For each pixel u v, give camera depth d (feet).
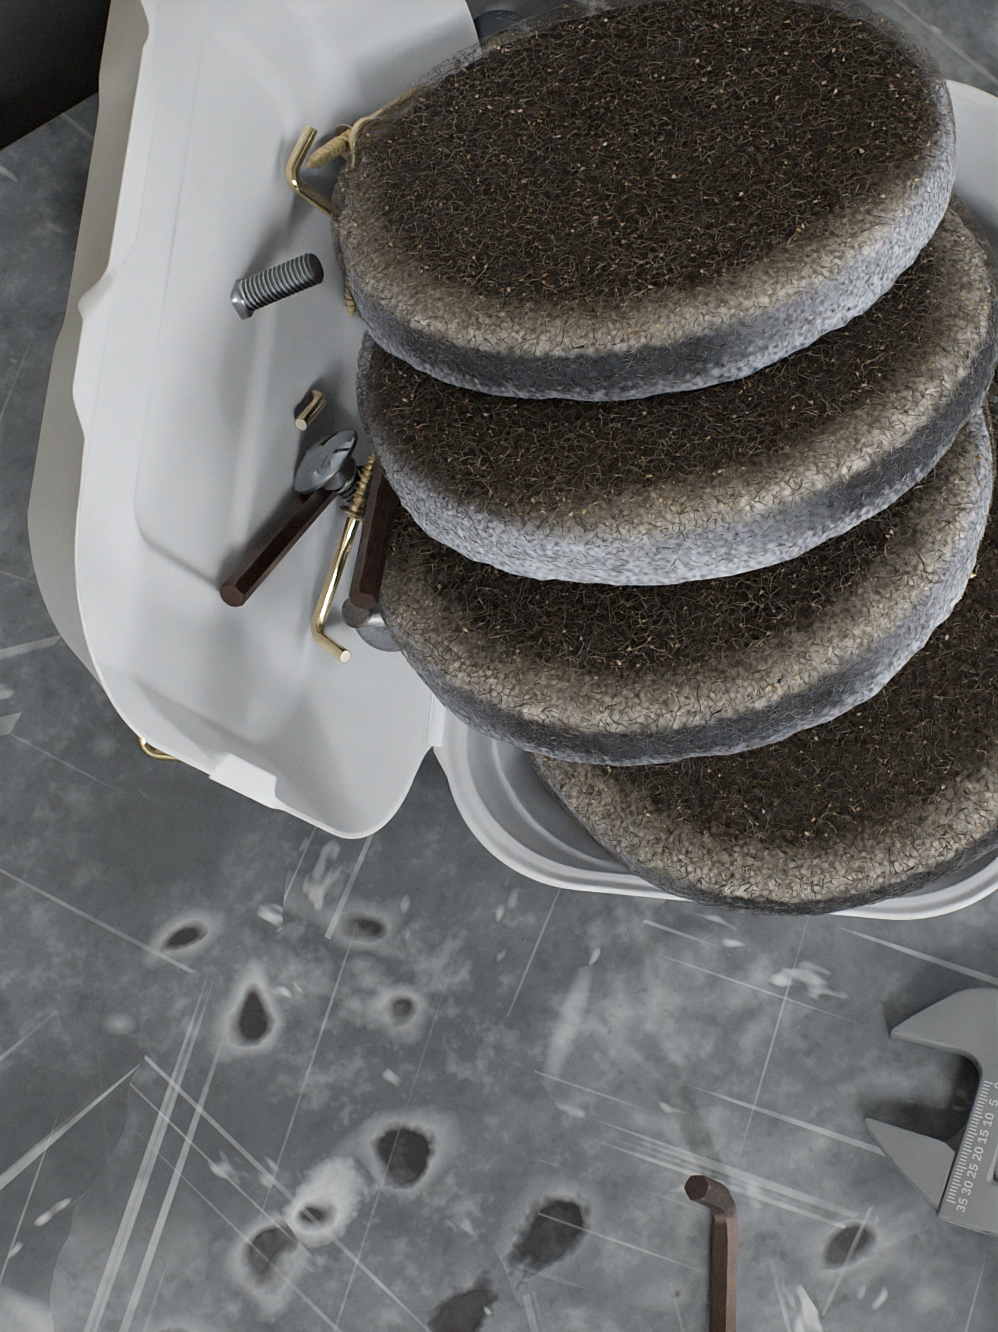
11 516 2.236
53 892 2.145
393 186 1.976
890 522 1.816
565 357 1.793
